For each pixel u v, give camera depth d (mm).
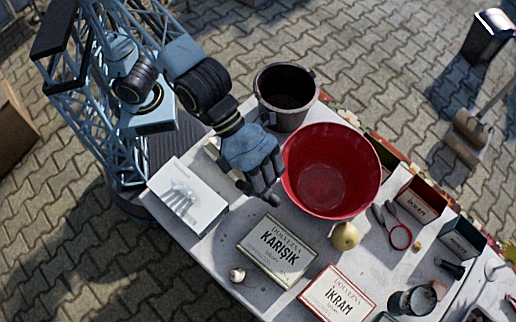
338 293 813
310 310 800
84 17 837
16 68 2206
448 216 958
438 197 889
